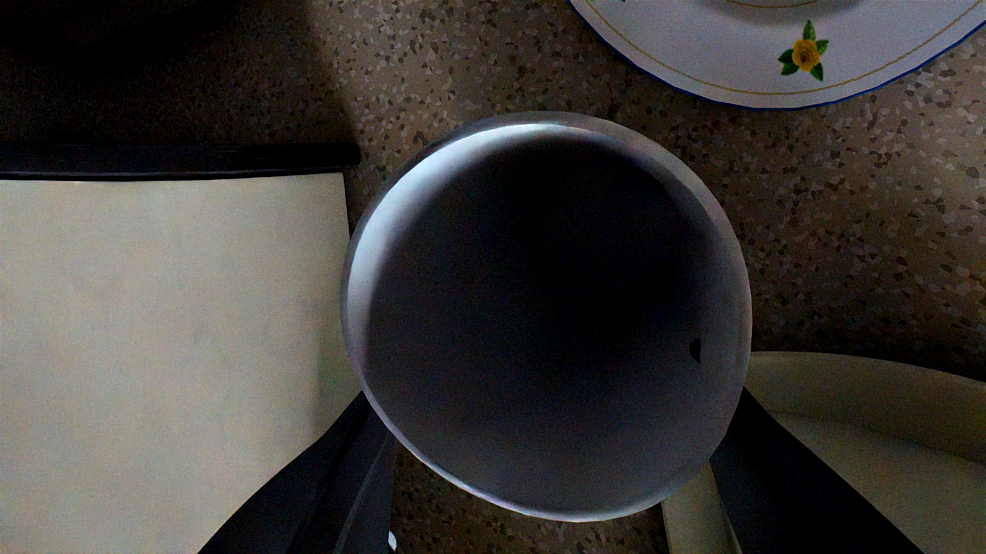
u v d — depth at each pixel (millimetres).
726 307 96
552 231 201
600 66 211
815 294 163
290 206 204
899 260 156
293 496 83
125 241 160
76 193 157
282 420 173
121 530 135
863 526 69
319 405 186
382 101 244
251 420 165
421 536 198
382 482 106
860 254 160
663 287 172
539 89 219
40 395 135
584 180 200
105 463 137
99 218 158
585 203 198
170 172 173
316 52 261
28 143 151
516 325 165
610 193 195
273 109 265
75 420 137
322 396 189
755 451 79
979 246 149
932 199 155
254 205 193
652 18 193
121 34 296
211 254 176
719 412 83
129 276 157
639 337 150
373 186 238
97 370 143
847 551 66
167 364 155
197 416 154
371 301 123
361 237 118
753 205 179
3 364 134
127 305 154
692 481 158
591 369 143
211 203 181
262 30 275
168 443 147
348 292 117
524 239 200
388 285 129
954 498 129
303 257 203
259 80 271
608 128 103
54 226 151
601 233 193
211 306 170
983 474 136
